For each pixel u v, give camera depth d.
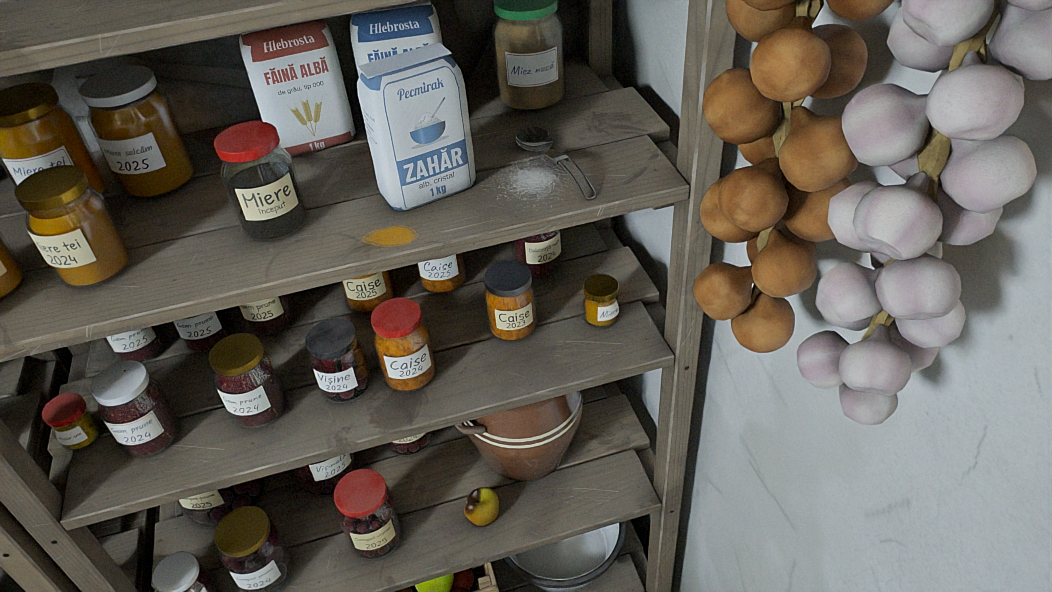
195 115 1.075
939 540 0.715
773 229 0.673
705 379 1.175
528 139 0.989
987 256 0.576
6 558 0.962
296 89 0.949
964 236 0.485
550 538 1.290
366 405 1.055
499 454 1.280
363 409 1.050
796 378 0.902
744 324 0.728
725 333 1.064
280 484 1.408
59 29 0.639
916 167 0.485
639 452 1.426
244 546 1.165
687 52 0.824
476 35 1.125
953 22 0.383
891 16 0.612
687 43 0.819
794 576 1.038
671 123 1.069
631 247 1.361
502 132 1.014
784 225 0.712
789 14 0.560
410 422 1.028
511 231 0.864
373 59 0.947
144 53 1.010
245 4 0.650
